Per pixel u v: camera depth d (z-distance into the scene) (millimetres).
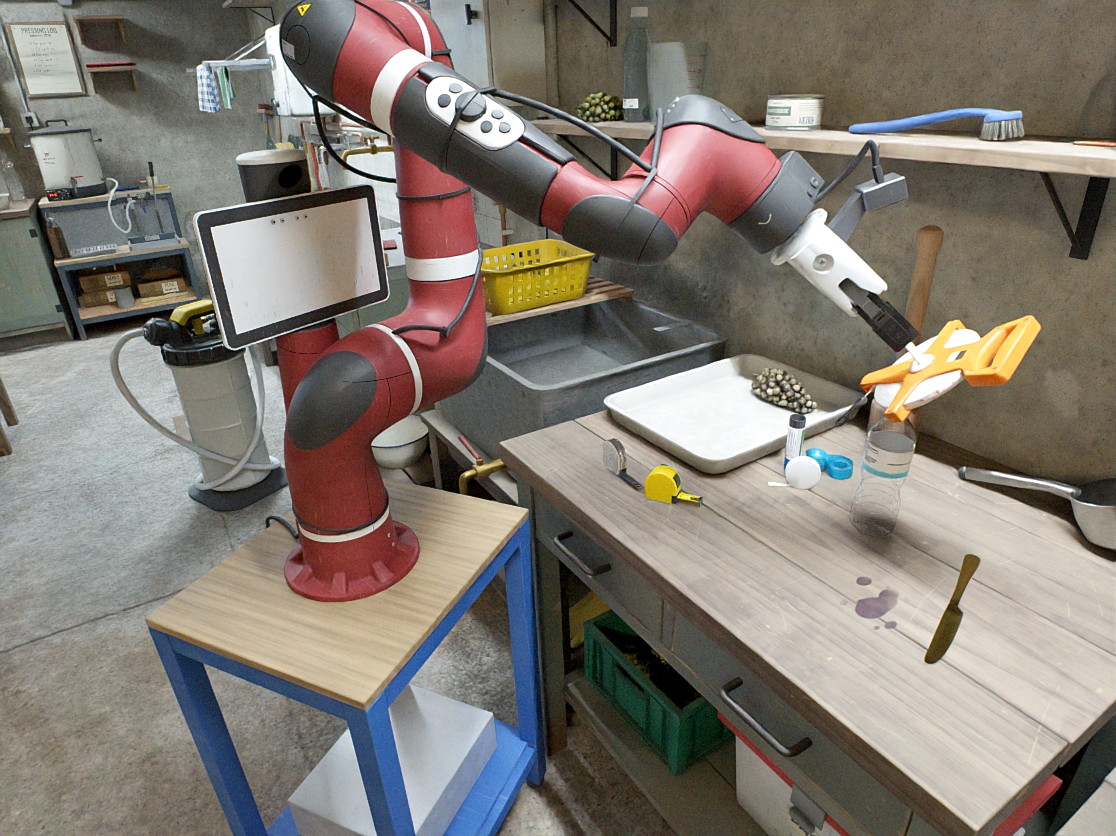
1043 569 887
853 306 754
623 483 1120
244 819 1192
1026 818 972
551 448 1235
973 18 998
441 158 704
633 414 1338
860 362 1329
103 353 4260
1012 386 1095
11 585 2217
